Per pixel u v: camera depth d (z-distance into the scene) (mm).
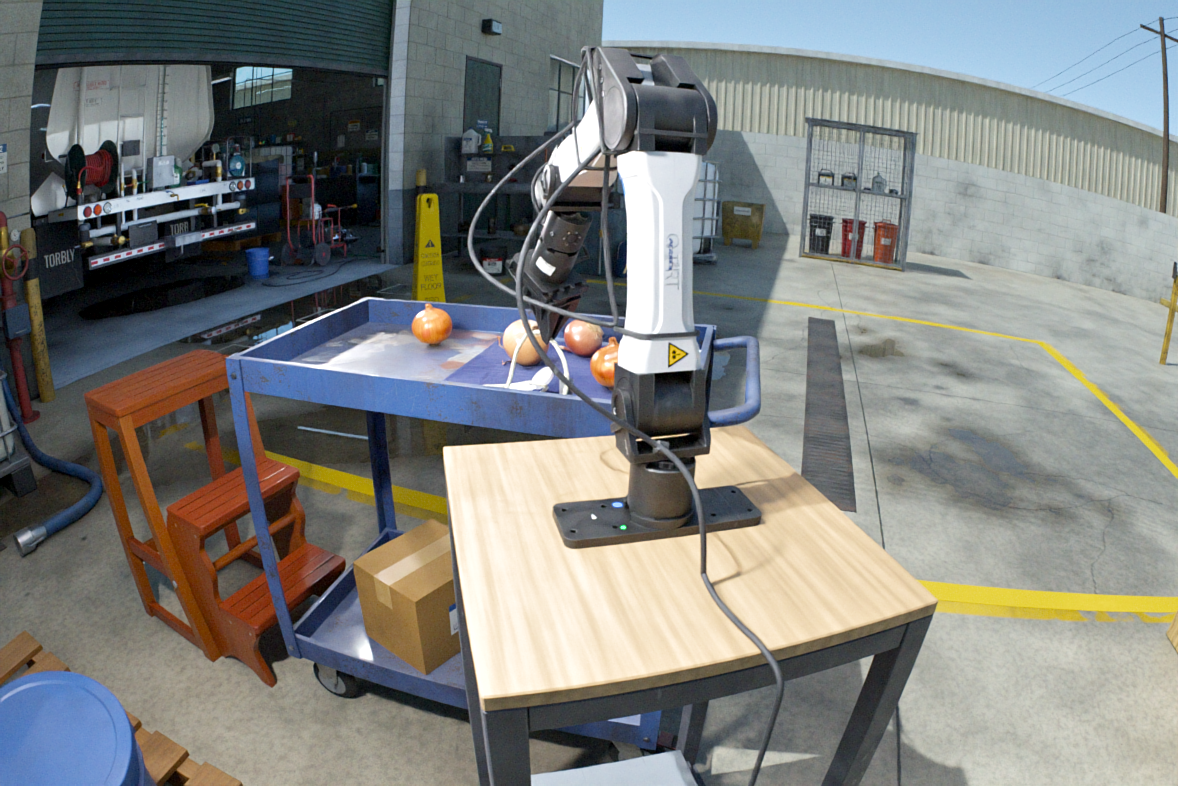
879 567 570
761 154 11269
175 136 5849
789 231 11549
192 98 5937
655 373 618
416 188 6566
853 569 569
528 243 571
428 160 6888
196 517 1249
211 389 1455
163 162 5062
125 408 1198
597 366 1078
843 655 502
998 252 10402
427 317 1277
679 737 1079
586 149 703
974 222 10399
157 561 1320
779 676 445
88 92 4489
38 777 445
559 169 772
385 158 6533
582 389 1109
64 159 4463
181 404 1365
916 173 10494
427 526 1438
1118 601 1606
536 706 431
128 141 4992
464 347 1316
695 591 541
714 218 7284
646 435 595
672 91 555
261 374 1027
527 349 1176
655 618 506
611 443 822
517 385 1054
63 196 4768
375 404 991
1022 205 9980
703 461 782
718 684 470
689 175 569
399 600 1214
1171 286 9213
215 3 3762
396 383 971
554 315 924
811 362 4004
